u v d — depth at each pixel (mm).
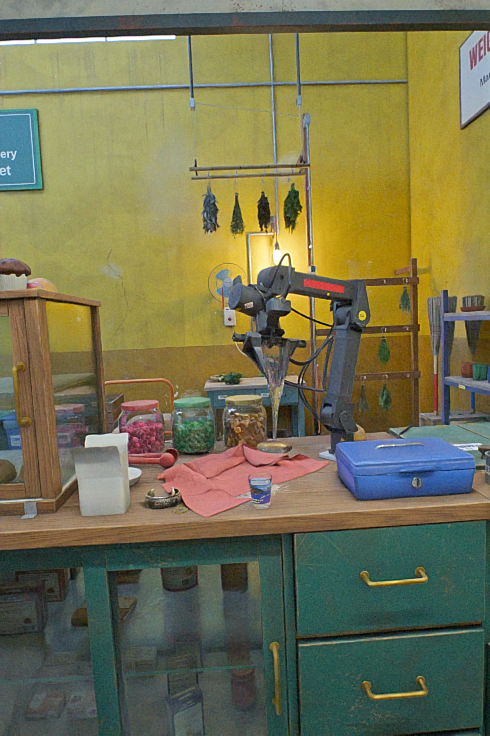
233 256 4006
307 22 1312
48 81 3808
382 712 912
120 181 3907
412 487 914
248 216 3980
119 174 3902
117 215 3932
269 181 3960
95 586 883
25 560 893
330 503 911
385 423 4201
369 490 911
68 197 3901
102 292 3986
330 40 3873
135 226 3947
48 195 3893
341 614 889
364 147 3967
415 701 913
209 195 3076
